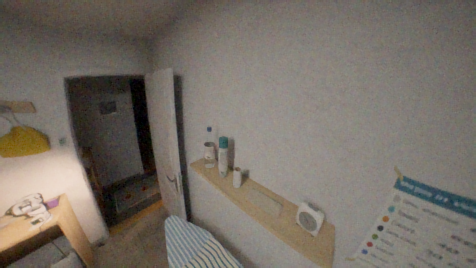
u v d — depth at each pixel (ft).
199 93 3.213
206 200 4.039
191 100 3.532
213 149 2.711
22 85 2.231
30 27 2.186
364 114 1.237
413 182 0.945
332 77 1.387
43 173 2.682
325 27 1.320
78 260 2.932
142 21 3.416
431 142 0.813
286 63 1.711
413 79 0.847
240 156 2.641
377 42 1.017
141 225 5.841
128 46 4.400
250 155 2.456
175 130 3.658
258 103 2.132
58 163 3.032
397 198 1.074
